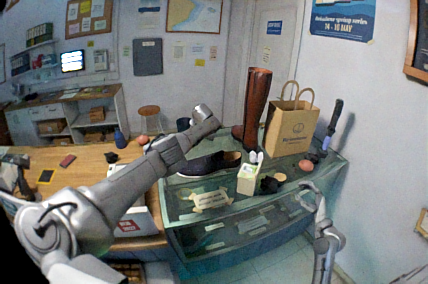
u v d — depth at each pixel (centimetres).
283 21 148.2
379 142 71.8
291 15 137.2
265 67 184.7
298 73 126.2
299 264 96.6
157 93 230.8
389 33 59.5
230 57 243.4
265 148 92.7
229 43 242.7
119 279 7.8
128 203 21.9
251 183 59.5
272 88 177.0
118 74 191.8
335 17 87.6
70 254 6.2
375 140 74.1
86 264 6.4
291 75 131.7
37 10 80.9
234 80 237.0
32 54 102.8
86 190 16.2
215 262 74.3
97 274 6.2
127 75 200.6
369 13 66.7
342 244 34.2
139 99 221.2
